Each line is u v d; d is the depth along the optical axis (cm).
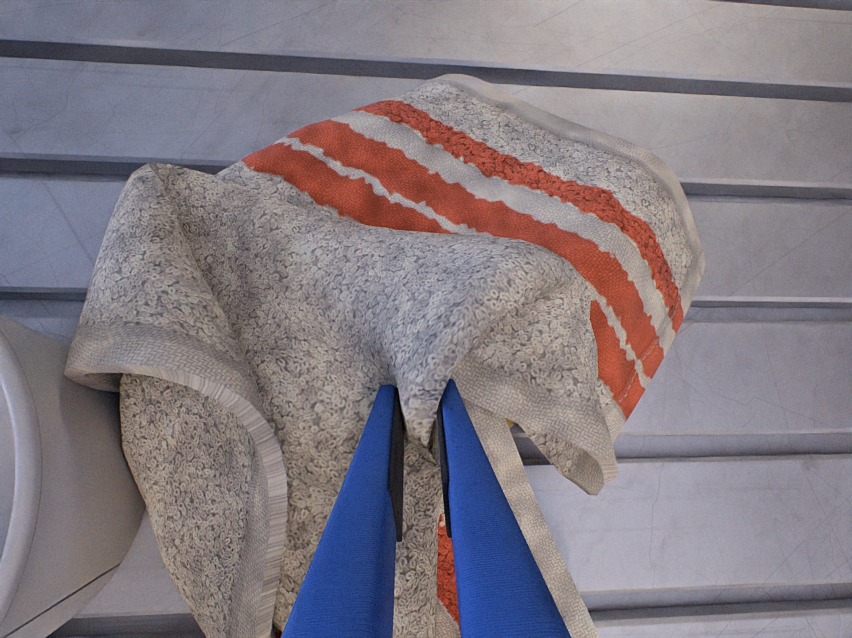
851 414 18.3
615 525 16.5
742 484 17.3
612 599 17.1
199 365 10.1
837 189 20.9
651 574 16.3
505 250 11.5
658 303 16.0
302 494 12.1
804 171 20.7
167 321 10.7
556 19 21.3
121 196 14.0
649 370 16.1
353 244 13.4
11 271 16.7
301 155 16.8
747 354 18.5
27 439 9.3
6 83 18.2
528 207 15.9
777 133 21.0
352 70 20.7
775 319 20.2
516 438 18.1
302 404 12.2
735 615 16.3
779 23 22.5
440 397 10.5
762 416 17.9
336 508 8.0
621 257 14.9
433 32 20.6
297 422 12.1
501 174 16.6
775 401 18.1
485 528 7.4
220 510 11.7
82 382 12.6
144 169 14.4
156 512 12.7
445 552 14.6
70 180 17.7
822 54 22.3
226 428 12.1
